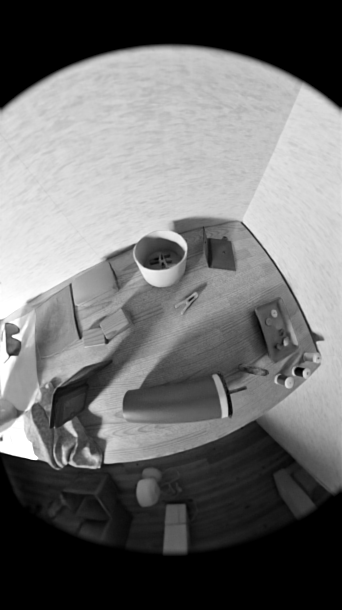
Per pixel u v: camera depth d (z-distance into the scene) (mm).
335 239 149
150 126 110
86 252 312
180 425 221
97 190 182
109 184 182
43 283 320
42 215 164
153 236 301
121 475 636
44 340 292
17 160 70
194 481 605
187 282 333
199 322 299
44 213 164
